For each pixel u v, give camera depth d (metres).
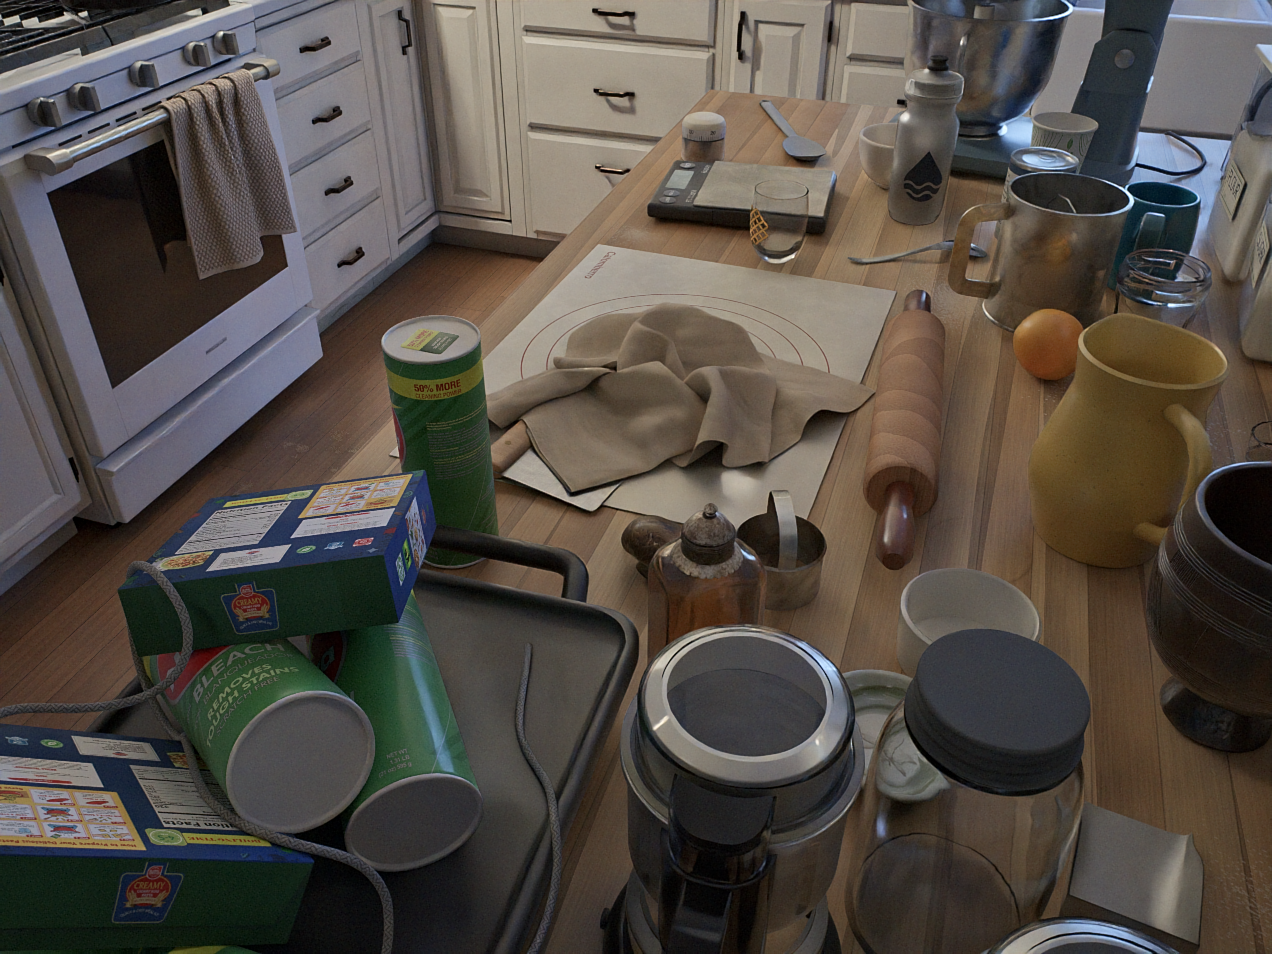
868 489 0.826
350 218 2.861
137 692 0.604
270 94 2.363
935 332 0.987
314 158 2.668
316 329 2.718
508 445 0.889
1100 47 1.349
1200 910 0.529
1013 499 0.863
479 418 0.732
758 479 0.880
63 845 0.391
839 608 0.756
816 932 0.493
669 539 0.752
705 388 0.913
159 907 0.410
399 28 2.934
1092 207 1.098
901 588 0.774
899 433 0.839
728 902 0.394
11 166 1.770
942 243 1.241
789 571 0.731
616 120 2.961
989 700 0.452
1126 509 0.745
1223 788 0.630
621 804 0.619
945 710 0.447
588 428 0.923
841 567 0.793
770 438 0.912
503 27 2.929
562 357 1.012
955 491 0.871
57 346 1.952
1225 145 1.582
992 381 1.016
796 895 0.436
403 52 2.969
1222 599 0.574
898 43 2.614
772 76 2.758
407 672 0.542
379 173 2.969
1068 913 0.540
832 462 0.904
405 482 0.603
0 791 0.416
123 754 0.492
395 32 2.919
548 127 3.046
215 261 2.198
